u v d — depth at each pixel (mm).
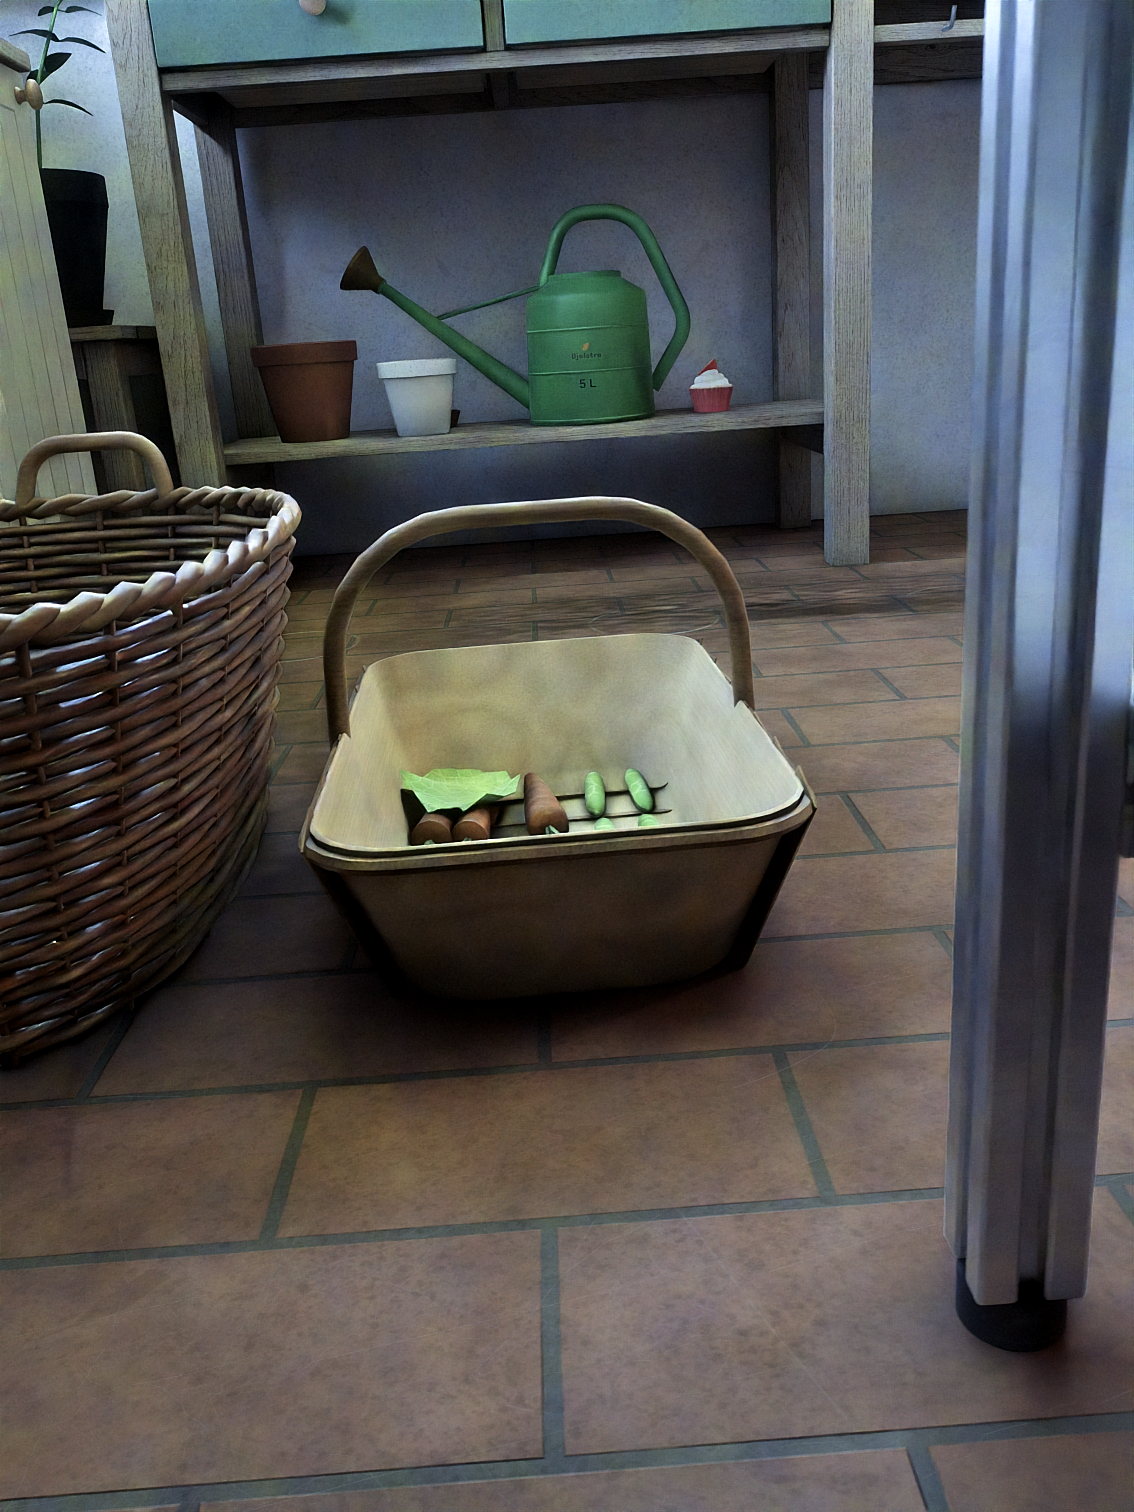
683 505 2257
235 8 1566
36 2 1979
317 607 1785
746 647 798
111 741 605
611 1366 433
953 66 2002
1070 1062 391
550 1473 393
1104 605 346
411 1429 413
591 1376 429
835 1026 632
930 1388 415
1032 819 365
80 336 1685
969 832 393
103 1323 468
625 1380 426
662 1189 520
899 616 1490
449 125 2052
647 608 1629
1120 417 330
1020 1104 395
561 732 1006
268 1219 519
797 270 2059
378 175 2072
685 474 2240
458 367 2171
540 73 1862
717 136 2070
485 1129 568
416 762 975
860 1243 482
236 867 802
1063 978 384
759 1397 416
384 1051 638
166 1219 523
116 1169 558
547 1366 434
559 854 605
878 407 2215
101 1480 402
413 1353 444
